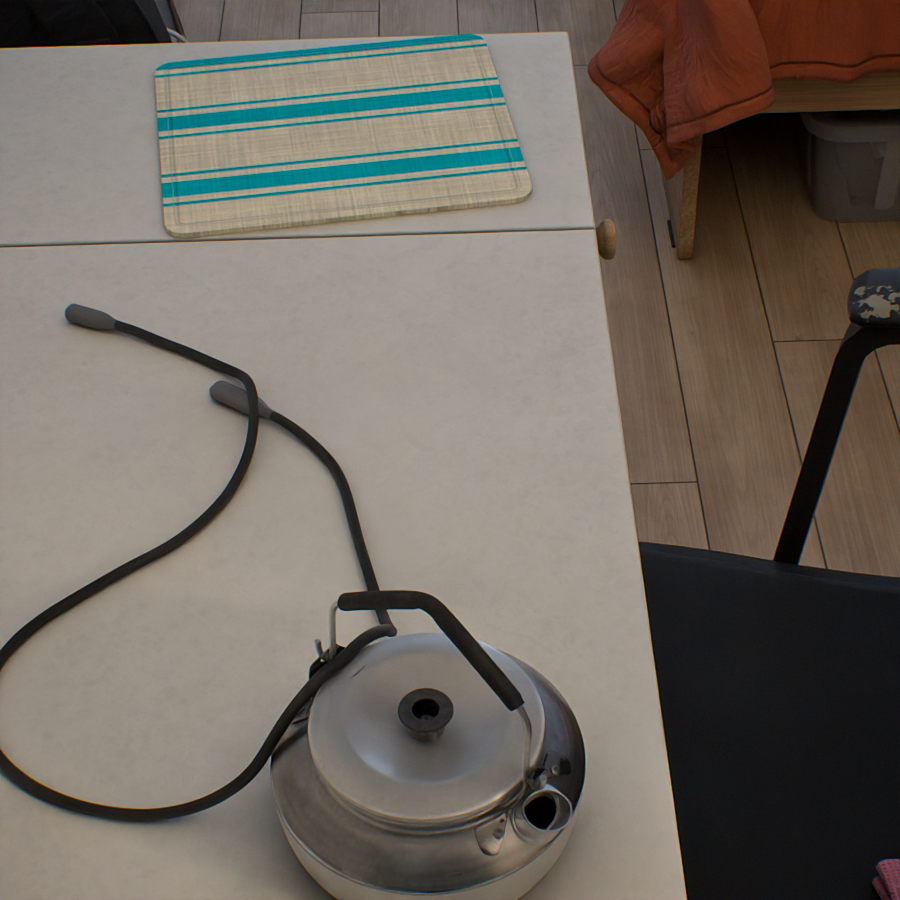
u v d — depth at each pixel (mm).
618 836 892
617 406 1120
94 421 1118
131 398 1133
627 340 2327
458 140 1327
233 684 965
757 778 1216
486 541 1038
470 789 823
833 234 2484
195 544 1040
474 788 824
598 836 892
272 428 1110
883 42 2196
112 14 1788
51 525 1053
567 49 1424
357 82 1387
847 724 1249
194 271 1225
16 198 1290
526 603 1003
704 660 1289
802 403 2233
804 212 2522
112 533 1048
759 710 1256
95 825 901
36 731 944
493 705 860
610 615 996
